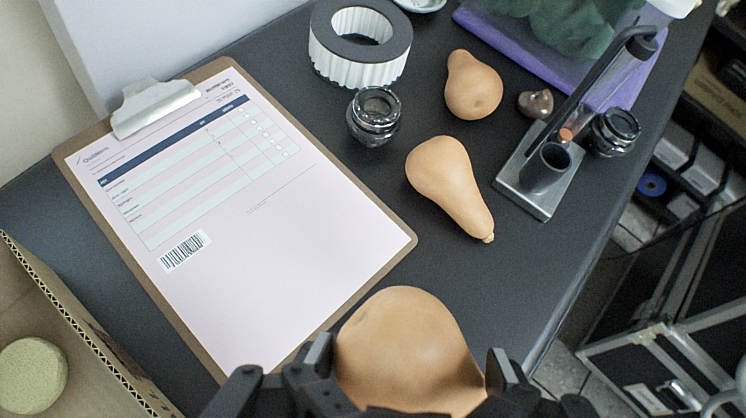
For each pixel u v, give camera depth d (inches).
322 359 7.39
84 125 22.90
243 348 13.77
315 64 20.17
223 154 17.16
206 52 21.95
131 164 16.21
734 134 48.51
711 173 55.70
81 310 12.32
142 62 19.02
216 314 14.14
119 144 16.54
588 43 21.46
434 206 17.92
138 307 13.89
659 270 45.89
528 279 17.03
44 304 13.14
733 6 43.18
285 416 6.57
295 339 14.21
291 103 19.24
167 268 14.58
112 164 16.06
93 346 10.12
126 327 13.51
